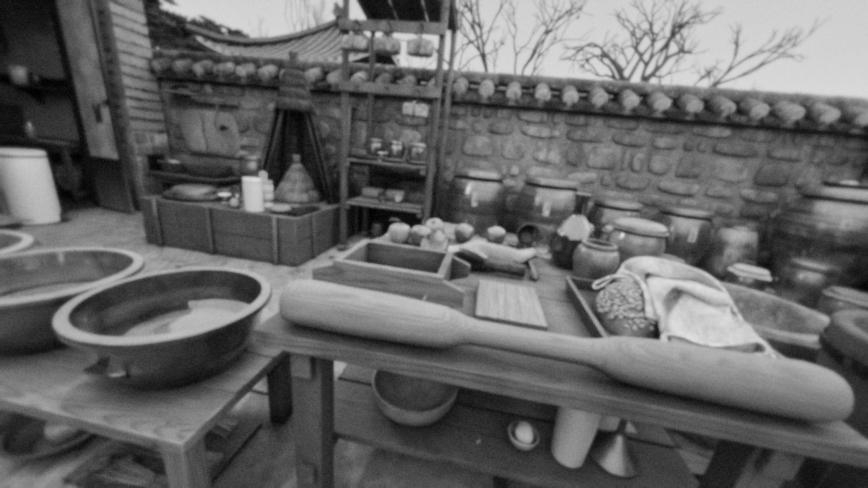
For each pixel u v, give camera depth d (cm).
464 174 260.9
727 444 53.7
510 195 312.9
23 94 359.1
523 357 54.7
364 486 78.8
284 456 96.9
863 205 218.5
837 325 62.3
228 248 244.2
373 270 63.9
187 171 358.7
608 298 67.6
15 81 333.8
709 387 44.6
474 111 297.4
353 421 75.1
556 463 69.8
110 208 336.4
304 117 289.3
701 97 270.2
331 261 258.0
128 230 281.6
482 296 71.1
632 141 282.3
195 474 72.2
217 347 73.8
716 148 273.4
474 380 50.3
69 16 283.4
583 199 98.1
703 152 276.7
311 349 54.1
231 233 239.9
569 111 287.2
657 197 291.9
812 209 236.2
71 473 85.4
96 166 326.5
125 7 300.7
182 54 335.9
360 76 295.5
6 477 83.9
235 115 338.2
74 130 361.2
